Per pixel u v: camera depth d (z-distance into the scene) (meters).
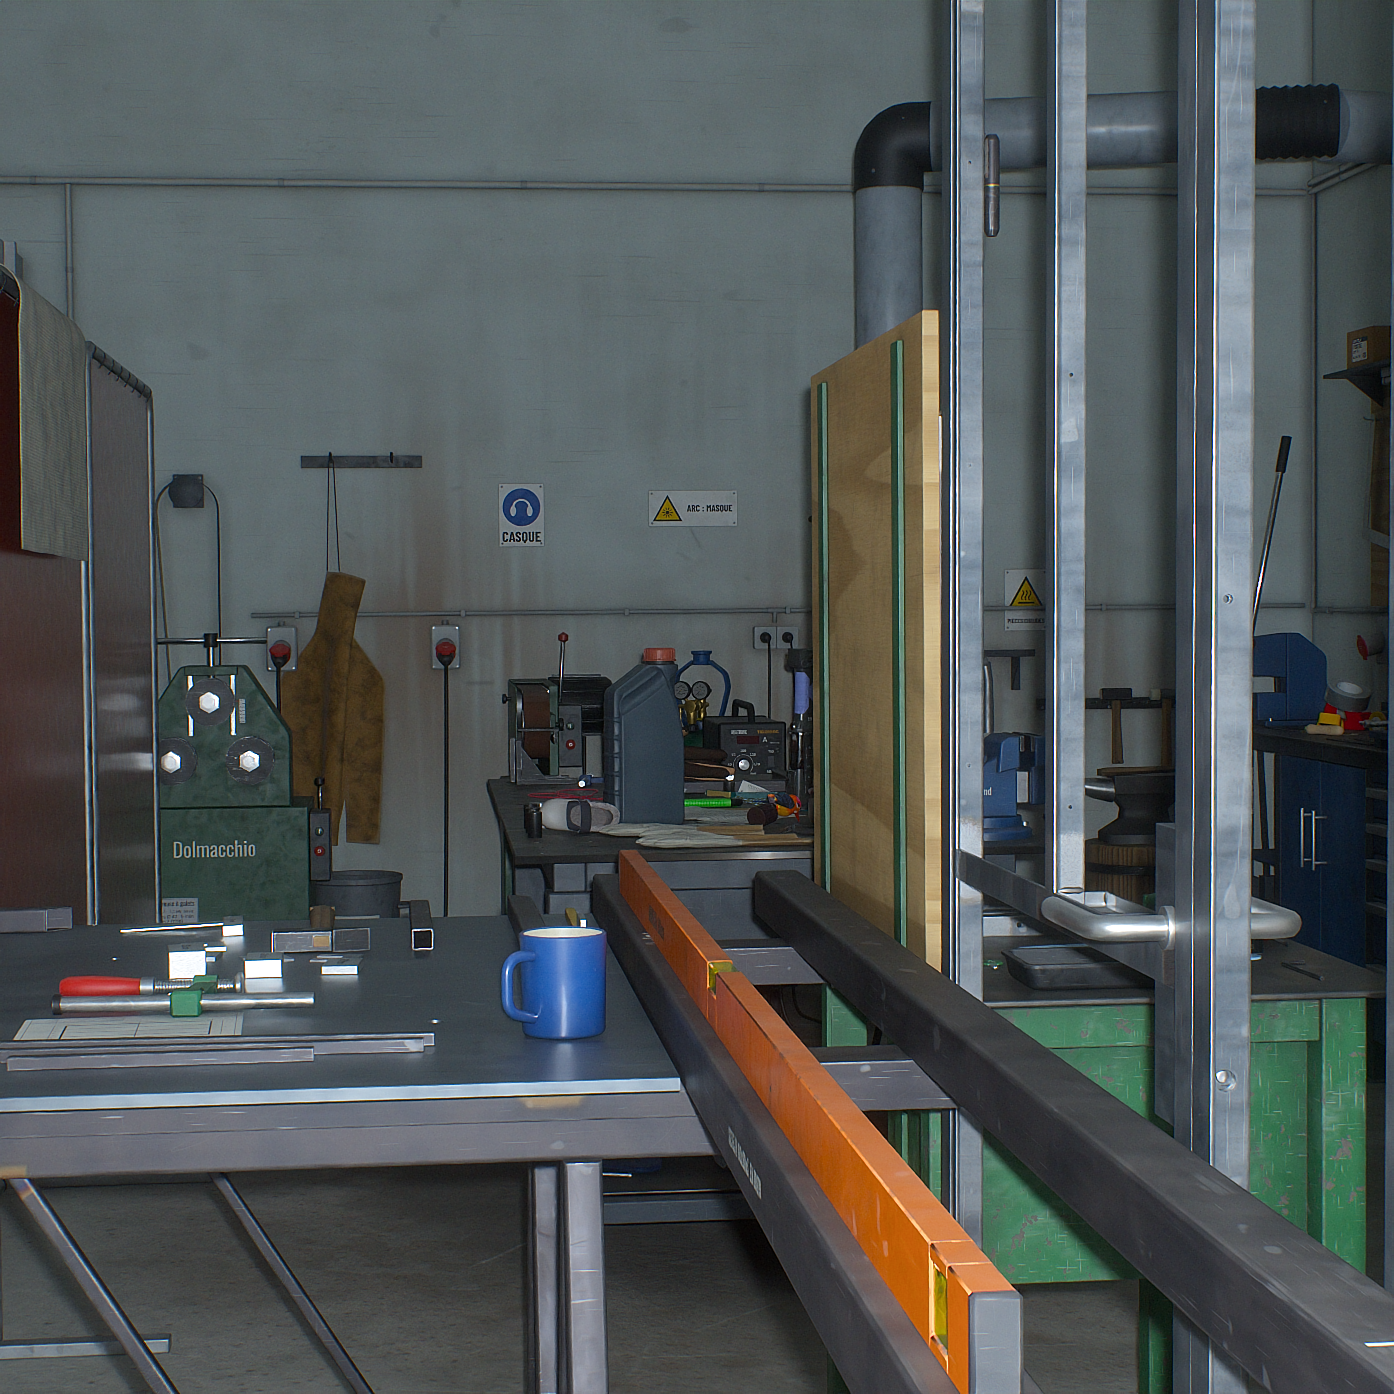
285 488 8.270
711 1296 4.663
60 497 4.959
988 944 3.035
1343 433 8.362
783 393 8.445
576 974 2.296
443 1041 2.300
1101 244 8.550
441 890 8.375
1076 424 2.072
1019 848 4.549
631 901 2.887
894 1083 2.250
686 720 8.238
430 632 8.287
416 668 8.338
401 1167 5.757
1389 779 1.332
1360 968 2.812
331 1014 2.458
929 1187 2.633
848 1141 1.403
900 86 8.453
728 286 8.411
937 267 8.489
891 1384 1.175
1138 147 5.551
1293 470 8.654
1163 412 8.595
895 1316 1.236
